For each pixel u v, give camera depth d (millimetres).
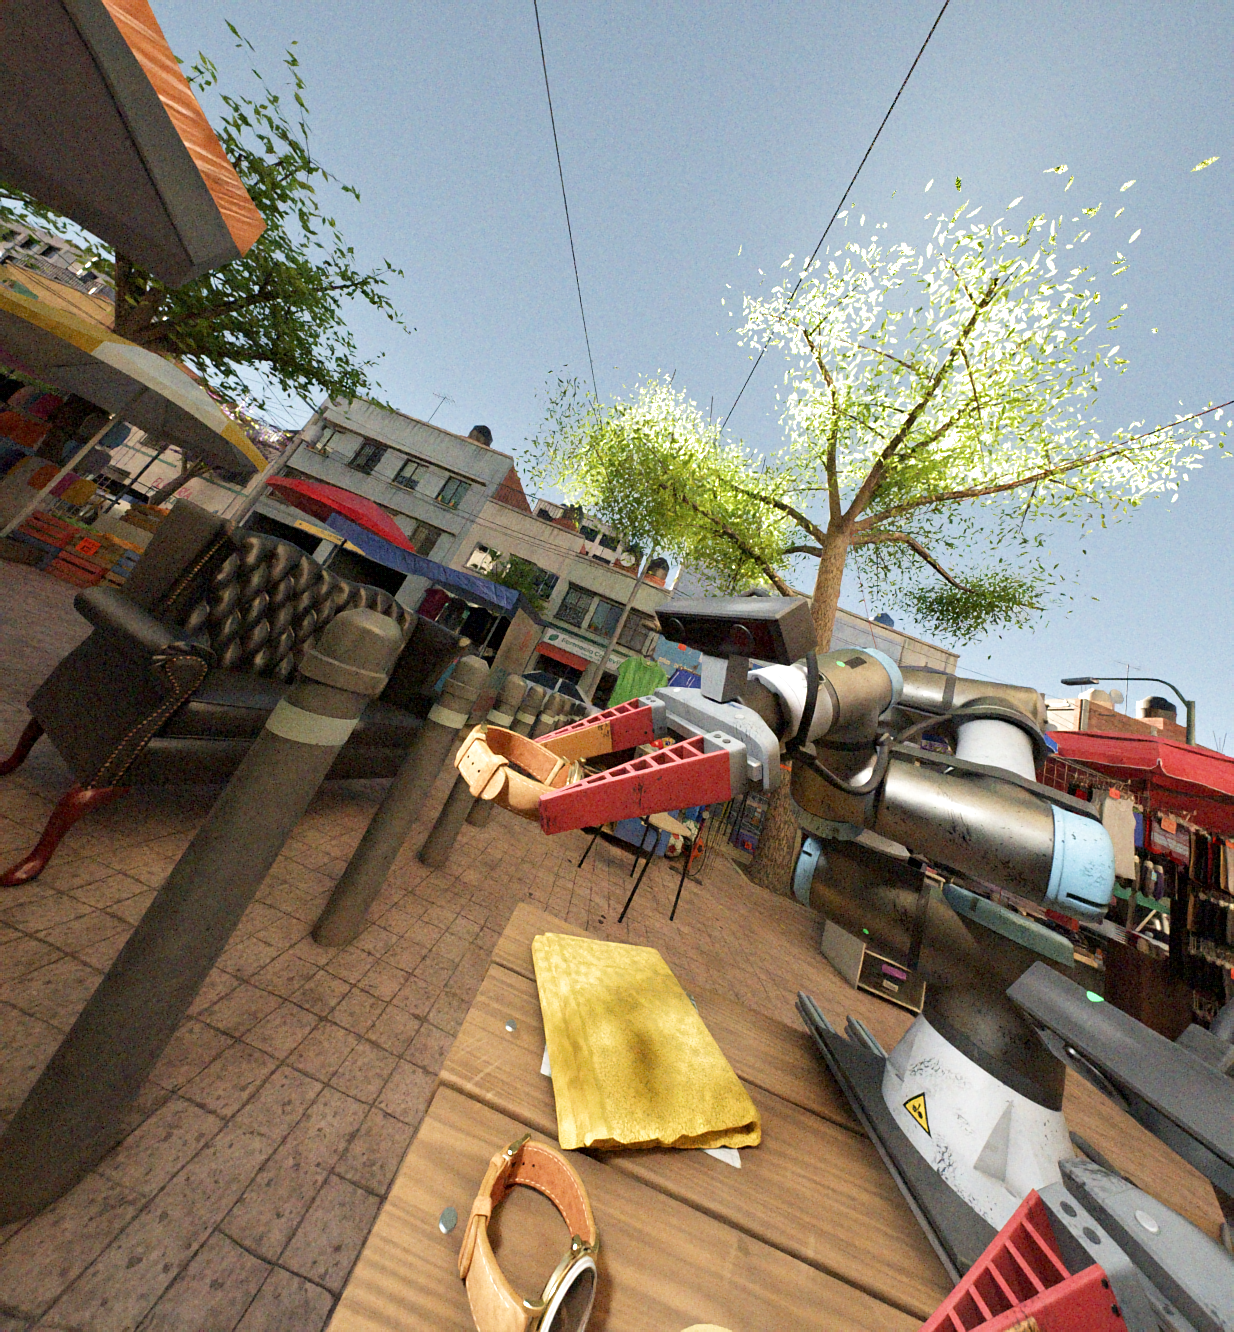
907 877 370
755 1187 238
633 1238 189
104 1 804
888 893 371
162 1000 523
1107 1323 131
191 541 1154
